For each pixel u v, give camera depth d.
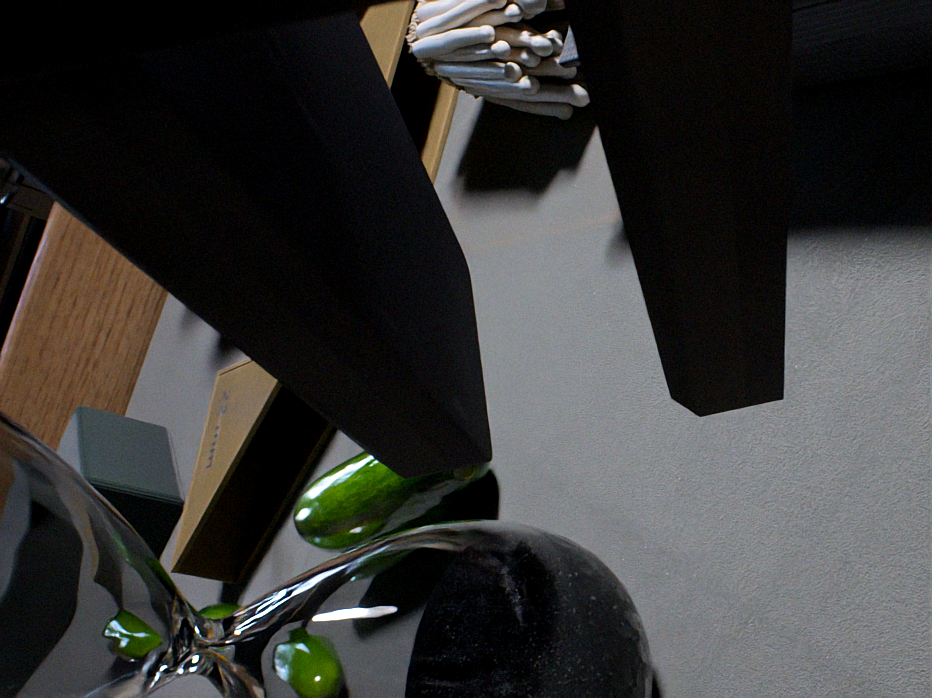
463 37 0.341
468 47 0.347
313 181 0.057
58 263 0.636
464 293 0.092
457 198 0.404
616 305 0.308
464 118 0.418
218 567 0.455
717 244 0.061
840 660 0.217
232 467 0.424
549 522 0.305
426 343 0.074
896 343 0.228
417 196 0.081
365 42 0.075
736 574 0.245
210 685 0.457
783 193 0.057
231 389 0.445
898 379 0.225
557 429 0.314
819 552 0.229
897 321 0.230
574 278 0.329
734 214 0.058
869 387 0.230
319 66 0.062
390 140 0.076
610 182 0.328
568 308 0.327
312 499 0.351
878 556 0.217
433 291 0.080
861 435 0.229
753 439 0.253
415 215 0.079
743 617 0.240
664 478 0.273
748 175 0.054
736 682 0.237
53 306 0.640
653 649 0.259
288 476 0.447
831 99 0.264
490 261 0.372
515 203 0.369
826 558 0.227
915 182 0.236
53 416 0.653
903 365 0.225
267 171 0.050
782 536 0.238
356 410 0.072
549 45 0.323
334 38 0.067
